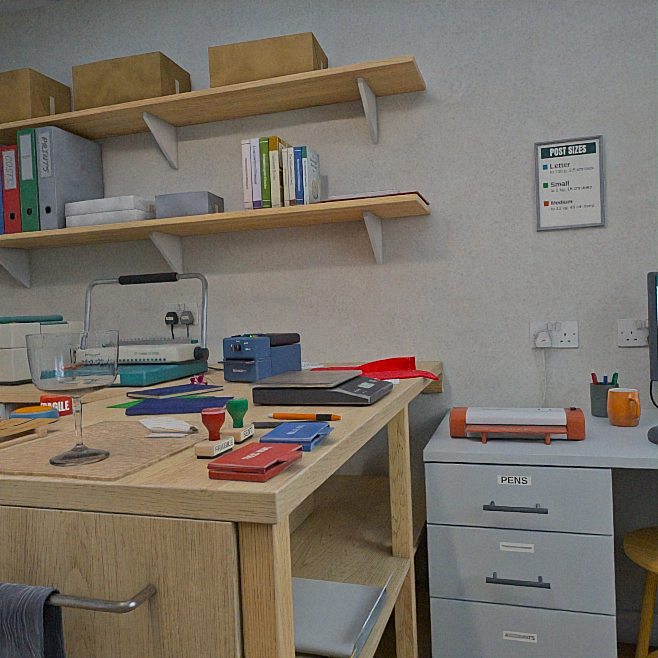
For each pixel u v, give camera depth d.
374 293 2.095
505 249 1.960
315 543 1.510
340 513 1.724
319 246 2.149
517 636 1.389
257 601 0.650
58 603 0.657
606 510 1.323
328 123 2.123
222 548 0.652
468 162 1.984
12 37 2.518
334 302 2.140
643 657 1.538
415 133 2.033
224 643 0.655
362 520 1.659
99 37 2.391
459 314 2.011
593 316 1.888
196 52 2.266
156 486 0.674
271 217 1.942
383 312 2.088
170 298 2.338
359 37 2.078
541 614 1.372
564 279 1.909
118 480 0.702
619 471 1.841
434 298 2.034
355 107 2.091
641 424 1.633
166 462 0.779
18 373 1.829
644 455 1.313
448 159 2.003
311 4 2.125
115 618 0.697
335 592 1.170
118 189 2.391
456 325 2.015
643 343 1.840
